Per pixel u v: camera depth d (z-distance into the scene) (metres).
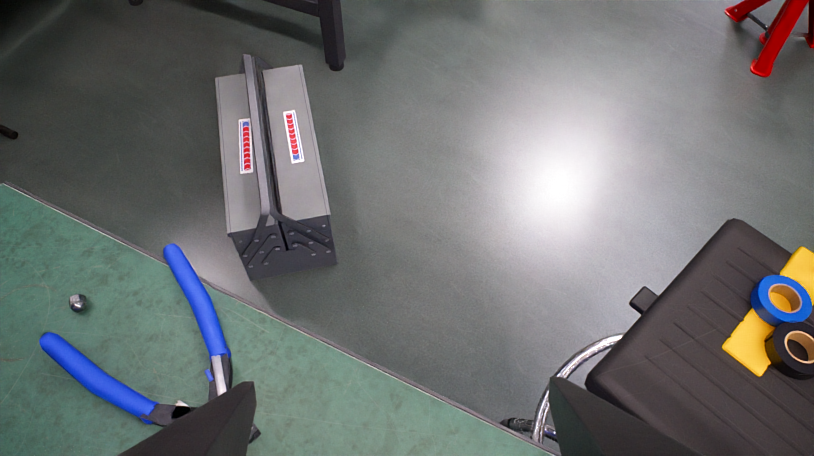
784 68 1.753
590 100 1.679
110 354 0.443
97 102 1.672
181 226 1.450
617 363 0.633
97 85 1.708
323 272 1.383
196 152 1.575
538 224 1.455
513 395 1.230
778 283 0.676
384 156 1.569
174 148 1.582
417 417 0.418
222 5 1.901
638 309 0.787
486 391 1.234
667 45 1.804
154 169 1.544
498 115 1.647
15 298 0.467
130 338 0.449
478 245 1.423
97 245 0.493
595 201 1.492
